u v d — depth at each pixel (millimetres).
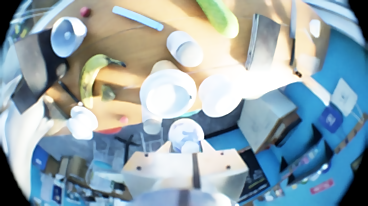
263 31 243
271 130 1150
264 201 1620
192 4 203
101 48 212
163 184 80
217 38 262
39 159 1195
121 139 1779
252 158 1626
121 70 259
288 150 1222
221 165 103
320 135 640
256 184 1240
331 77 480
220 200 50
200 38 256
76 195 2282
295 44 301
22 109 73
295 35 278
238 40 274
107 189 1428
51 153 1800
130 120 359
